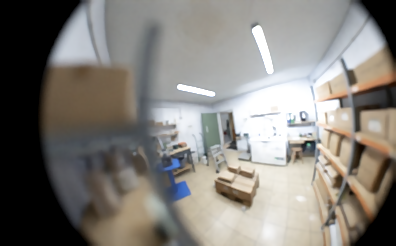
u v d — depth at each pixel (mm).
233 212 979
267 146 2157
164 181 131
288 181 1335
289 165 1842
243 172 1467
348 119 356
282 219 659
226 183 1341
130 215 144
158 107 2287
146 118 126
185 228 127
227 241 536
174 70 1188
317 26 403
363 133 203
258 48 935
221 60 1158
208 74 1516
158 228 133
